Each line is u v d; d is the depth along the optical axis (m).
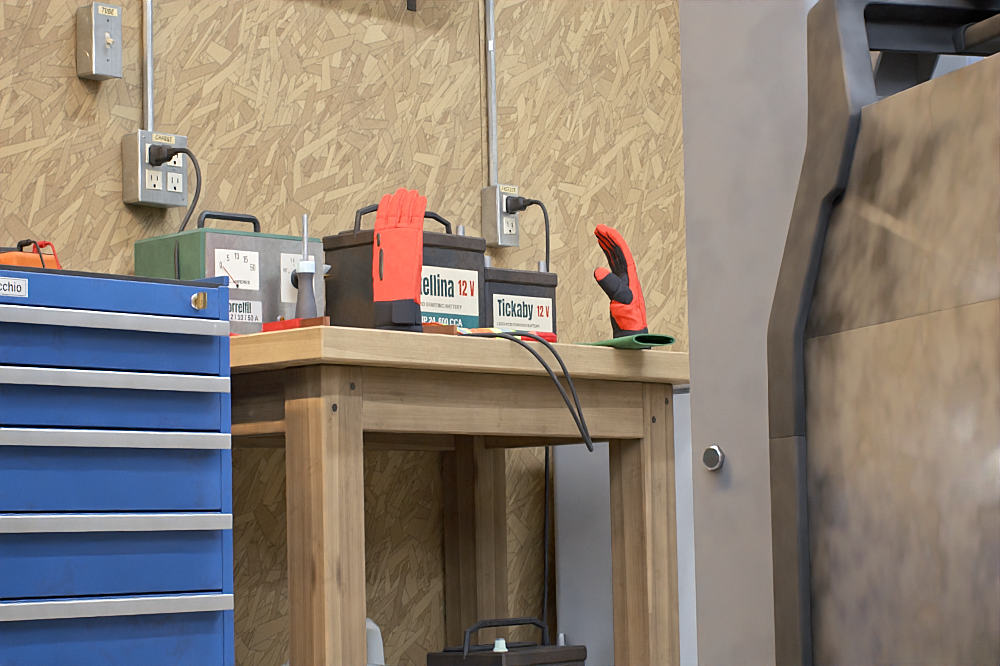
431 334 3.718
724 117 1.779
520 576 4.696
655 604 4.192
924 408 1.402
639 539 4.203
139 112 4.017
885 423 1.448
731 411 1.763
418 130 4.553
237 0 4.210
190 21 4.120
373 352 3.613
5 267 3.183
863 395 1.476
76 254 3.893
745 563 1.750
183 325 3.375
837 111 1.558
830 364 1.519
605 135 5.001
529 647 4.232
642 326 4.287
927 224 1.422
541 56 4.855
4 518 3.112
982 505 1.338
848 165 1.542
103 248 3.937
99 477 3.277
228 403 3.474
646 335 4.045
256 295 3.879
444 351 3.736
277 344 3.593
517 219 4.683
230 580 3.454
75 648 3.225
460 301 4.248
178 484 3.387
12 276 3.188
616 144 5.028
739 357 1.762
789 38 1.753
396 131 4.506
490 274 4.354
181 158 4.013
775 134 1.755
